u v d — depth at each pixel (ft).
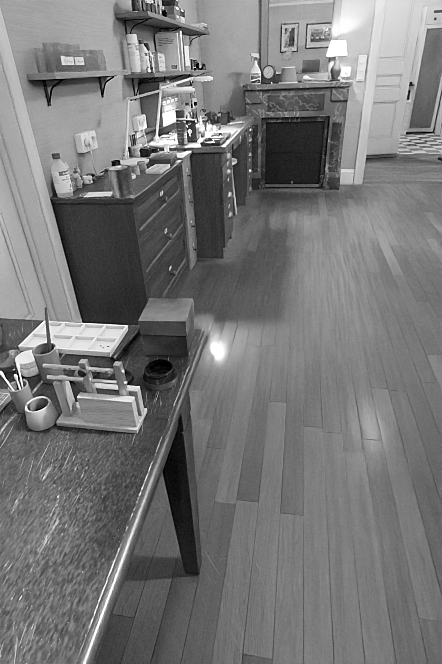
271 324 7.563
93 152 7.362
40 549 1.572
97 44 7.290
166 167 7.443
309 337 7.153
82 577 1.478
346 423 5.420
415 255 9.962
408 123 25.948
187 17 12.684
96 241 6.398
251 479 4.743
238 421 5.526
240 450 5.106
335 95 13.766
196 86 14.210
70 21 6.418
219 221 9.779
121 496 1.754
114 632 3.500
